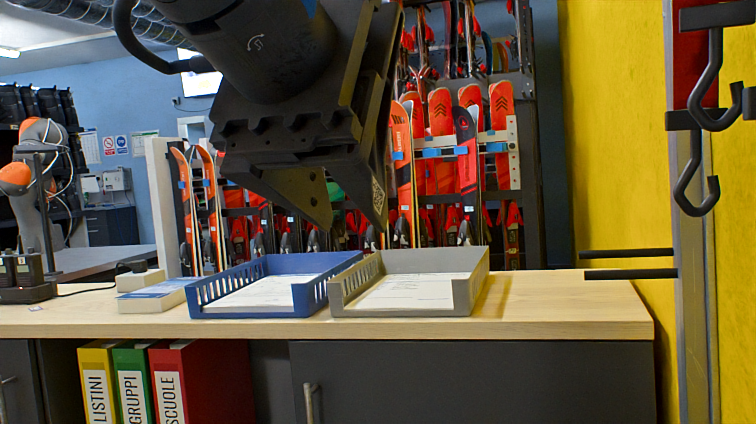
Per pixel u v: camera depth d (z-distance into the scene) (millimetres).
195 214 2834
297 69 263
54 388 1255
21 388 1228
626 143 1222
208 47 246
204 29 241
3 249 4889
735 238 527
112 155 7034
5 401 1244
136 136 6907
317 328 1028
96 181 7058
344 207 2729
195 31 243
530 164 2472
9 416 1245
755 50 450
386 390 1006
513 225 2614
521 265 4788
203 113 6643
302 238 2704
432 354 976
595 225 2251
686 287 615
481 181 2663
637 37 1001
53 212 5118
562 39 4639
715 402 610
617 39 1267
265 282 1334
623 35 1171
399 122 2534
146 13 3431
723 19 299
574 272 1251
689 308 617
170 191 2972
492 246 4450
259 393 1526
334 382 1031
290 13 246
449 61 4478
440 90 2626
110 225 6601
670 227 816
